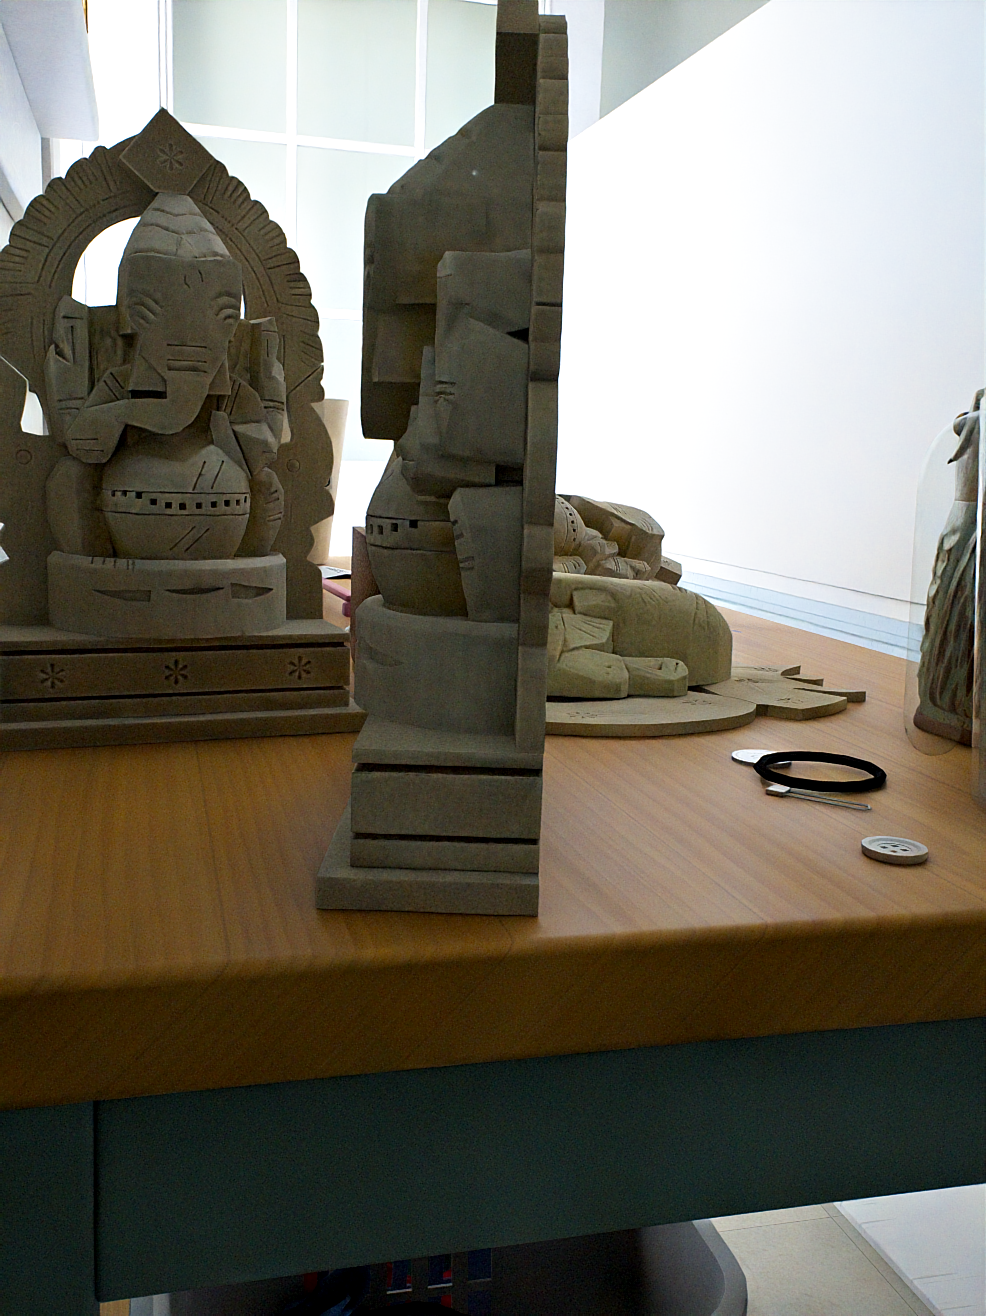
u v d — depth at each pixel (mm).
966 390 1051
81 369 500
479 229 357
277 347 531
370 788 333
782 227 1345
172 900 335
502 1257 1124
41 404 520
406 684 360
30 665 493
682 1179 369
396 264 358
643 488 1717
